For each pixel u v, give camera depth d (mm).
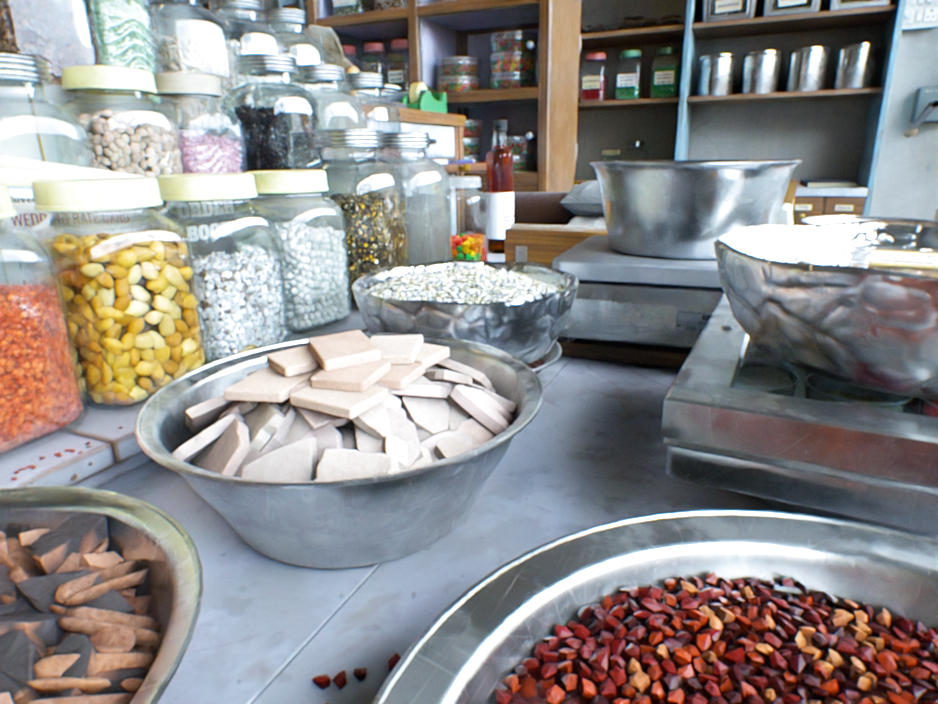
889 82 2384
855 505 286
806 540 263
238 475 329
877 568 252
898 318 270
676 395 313
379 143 775
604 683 205
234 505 305
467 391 376
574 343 690
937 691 207
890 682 204
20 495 306
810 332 304
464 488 333
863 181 2625
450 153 1565
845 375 306
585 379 627
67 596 241
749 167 589
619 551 258
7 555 278
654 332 623
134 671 214
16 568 258
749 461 302
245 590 327
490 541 366
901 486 273
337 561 332
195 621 218
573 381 622
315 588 328
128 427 457
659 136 3097
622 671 210
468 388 382
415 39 1772
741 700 199
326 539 316
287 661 281
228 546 365
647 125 3106
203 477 282
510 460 463
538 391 380
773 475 299
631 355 668
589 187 1345
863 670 212
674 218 622
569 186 1938
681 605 240
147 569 270
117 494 302
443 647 207
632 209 648
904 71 2630
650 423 523
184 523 388
